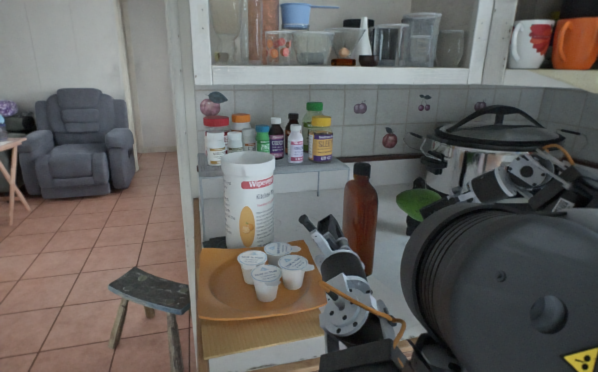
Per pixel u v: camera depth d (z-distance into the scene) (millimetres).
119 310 1674
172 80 977
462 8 878
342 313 395
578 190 532
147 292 1655
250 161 709
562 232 186
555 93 1259
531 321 203
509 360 187
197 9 667
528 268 186
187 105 1007
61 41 3832
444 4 938
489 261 186
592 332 187
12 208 2979
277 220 939
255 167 687
